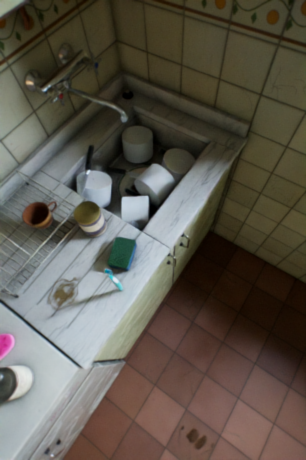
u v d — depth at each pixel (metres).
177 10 0.792
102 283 0.792
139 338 1.546
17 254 0.816
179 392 1.424
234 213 1.473
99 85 1.053
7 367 0.617
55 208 0.847
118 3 0.883
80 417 1.093
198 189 0.914
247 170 1.151
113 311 0.756
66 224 0.881
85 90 1.004
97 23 0.898
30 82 0.790
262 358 1.472
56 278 0.805
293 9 0.637
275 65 0.757
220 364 1.470
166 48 0.912
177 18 0.811
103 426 1.377
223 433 1.340
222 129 1.022
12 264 0.831
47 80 0.780
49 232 0.872
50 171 0.977
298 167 0.986
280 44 0.709
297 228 1.265
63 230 0.873
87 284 0.793
